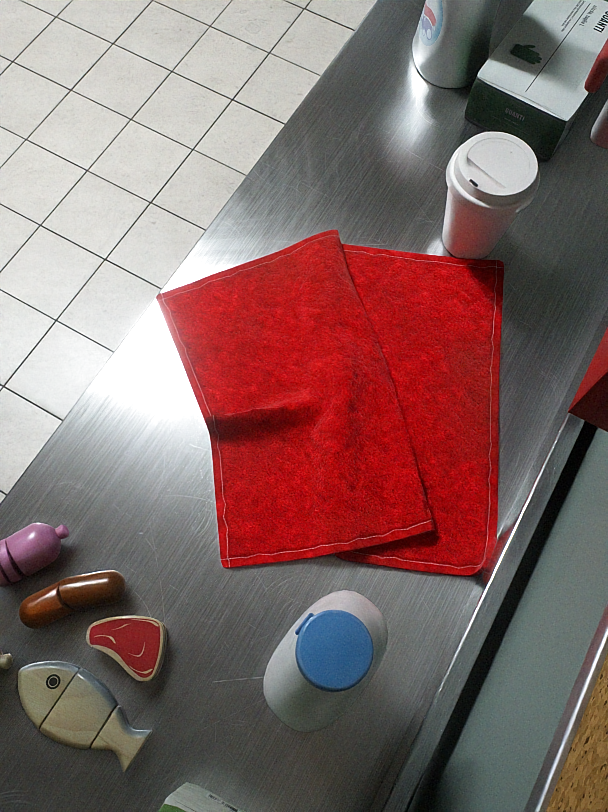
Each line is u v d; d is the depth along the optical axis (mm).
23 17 2110
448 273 800
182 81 2030
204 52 2071
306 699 414
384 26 942
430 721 580
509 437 734
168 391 748
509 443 732
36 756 621
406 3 958
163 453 723
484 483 711
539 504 647
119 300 1768
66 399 1670
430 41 870
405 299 787
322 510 690
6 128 1960
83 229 1843
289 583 677
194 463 719
